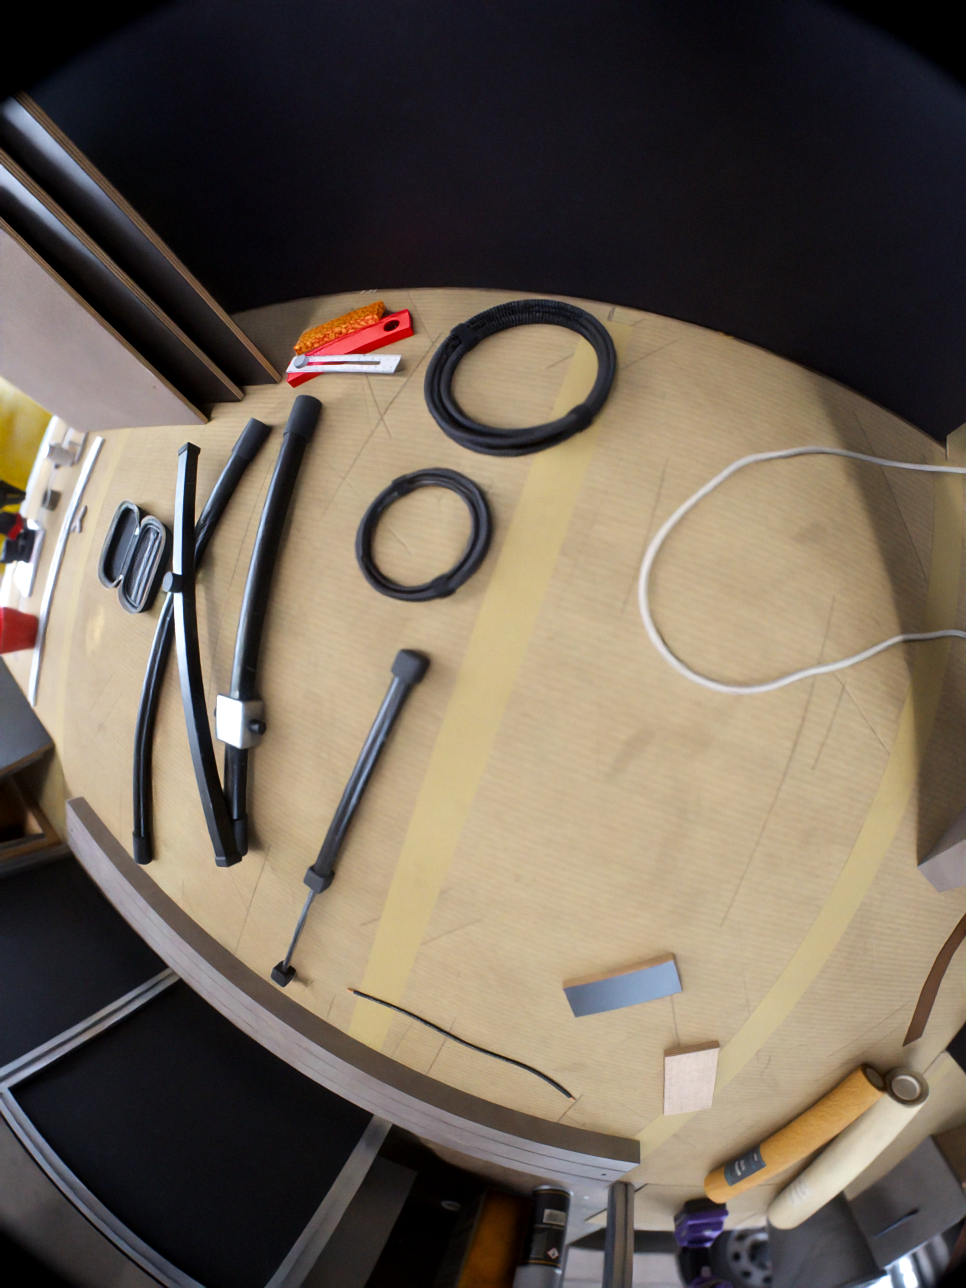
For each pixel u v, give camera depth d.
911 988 0.246
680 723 0.319
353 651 0.377
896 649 0.274
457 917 0.357
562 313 0.321
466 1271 0.181
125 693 0.463
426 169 0.195
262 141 0.141
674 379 0.315
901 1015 0.245
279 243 0.294
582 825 0.334
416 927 0.365
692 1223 0.234
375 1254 0.197
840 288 0.178
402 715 0.367
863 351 0.223
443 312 0.363
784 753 0.299
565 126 0.134
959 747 0.252
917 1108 0.153
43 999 0.248
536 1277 0.162
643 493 0.324
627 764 0.327
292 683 0.392
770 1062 0.283
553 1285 0.148
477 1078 0.353
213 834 0.356
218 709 0.374
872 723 0.280
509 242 0.276
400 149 0.171
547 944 0.339
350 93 0.106
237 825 0.381
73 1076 0.185
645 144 0.133
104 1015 0.301
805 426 0.289
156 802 0.448
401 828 0.367
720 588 0.311
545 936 0.340
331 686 0.382
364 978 0.379
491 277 0.333
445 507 0.359
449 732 0.357
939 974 0.235
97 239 0.135
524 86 0.102
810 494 0.291
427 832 0.362
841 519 0.285
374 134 0.153
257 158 0.161
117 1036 0.290
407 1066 0.372
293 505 0.395
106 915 0.474
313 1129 0.319
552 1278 0.160
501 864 0.348
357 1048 0.373
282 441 0.401
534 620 0.343
